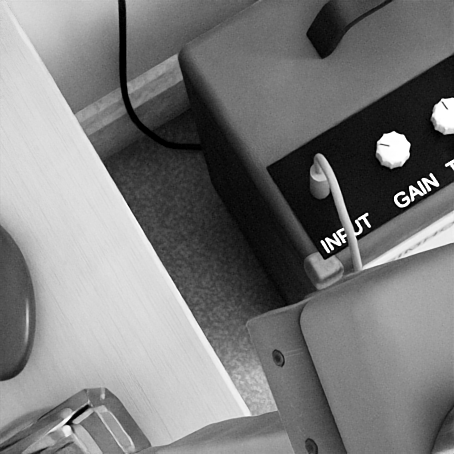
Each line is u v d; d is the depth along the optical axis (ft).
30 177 2.034
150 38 3.493
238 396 1.928
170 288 1.974
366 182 2.735
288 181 2.747
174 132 3.977
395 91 2.782
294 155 2.761
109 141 3.859
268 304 3.822
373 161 2.745
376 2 2.710
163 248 3.887
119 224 2.005
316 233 2.714
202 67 2.833
